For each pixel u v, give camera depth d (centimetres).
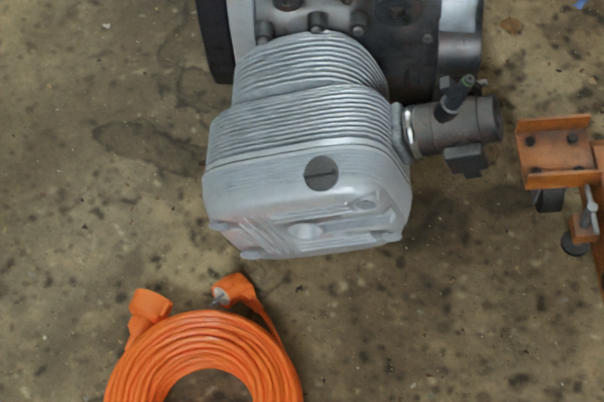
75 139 146.9
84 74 152.6
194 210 139.9
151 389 120.4
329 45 114.5
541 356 126.6
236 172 110.9
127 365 118.9
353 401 125.2
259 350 119.1
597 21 151.5
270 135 111.3
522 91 146.2
